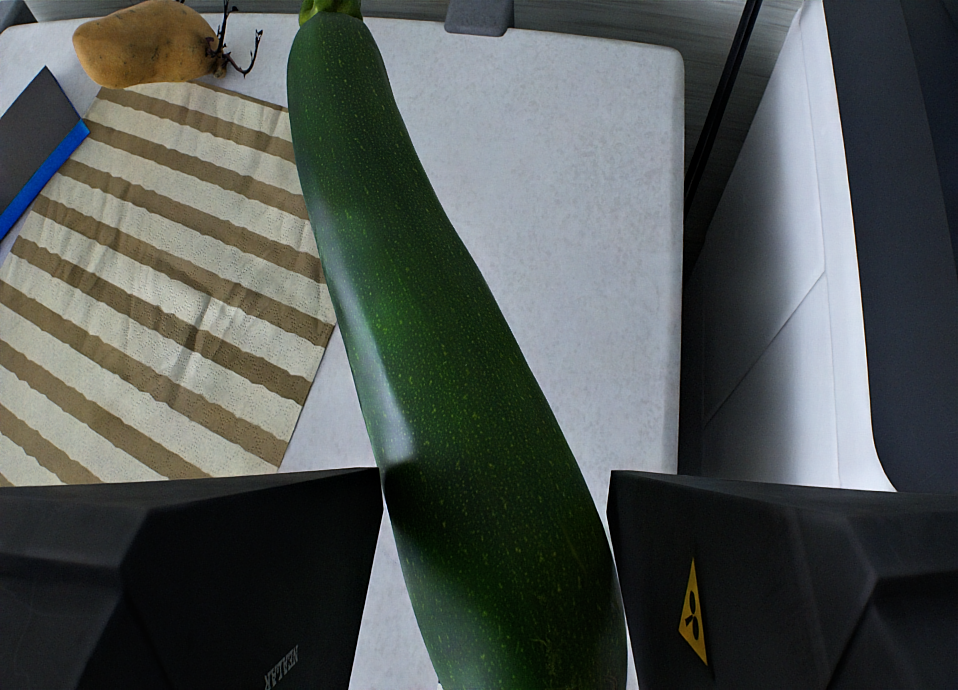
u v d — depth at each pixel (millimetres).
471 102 404
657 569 91
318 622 85
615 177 373
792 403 352
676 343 335
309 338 351
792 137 389
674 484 83
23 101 436
